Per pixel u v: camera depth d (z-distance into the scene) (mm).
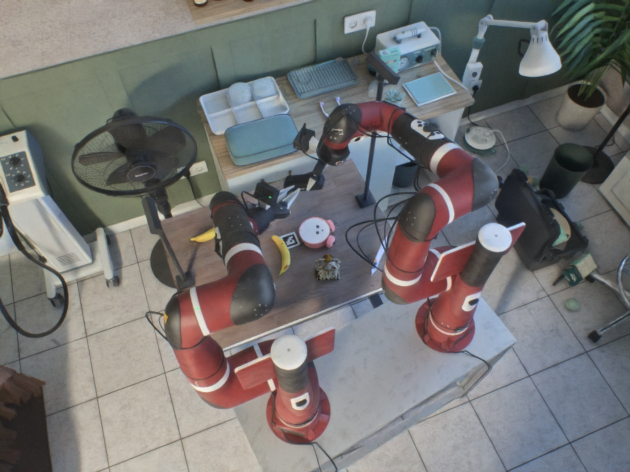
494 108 3308
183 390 2465
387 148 2401
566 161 2974
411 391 1704
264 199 1521
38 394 2432
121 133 1880
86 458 2315
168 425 2384
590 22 2965
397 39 2313
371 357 1763
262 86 2359
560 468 2277
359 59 2449
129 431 2372
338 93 2336
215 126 2238
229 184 2191
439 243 2862
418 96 2302
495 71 3014
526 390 2451
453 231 2900
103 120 2278
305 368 1209
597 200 2998
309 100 2316
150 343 2584
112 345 2581
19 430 2372
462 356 1762
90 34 1936
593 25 2686
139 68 2131
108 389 2470
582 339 2575
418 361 1755
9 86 1976
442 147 1286
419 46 2317
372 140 1755
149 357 2548
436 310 1680
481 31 2353
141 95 2244
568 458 2298
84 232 2831
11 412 2107
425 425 2374
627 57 2821
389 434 2224
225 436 2358
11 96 2013
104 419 2400
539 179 3078
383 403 1685
